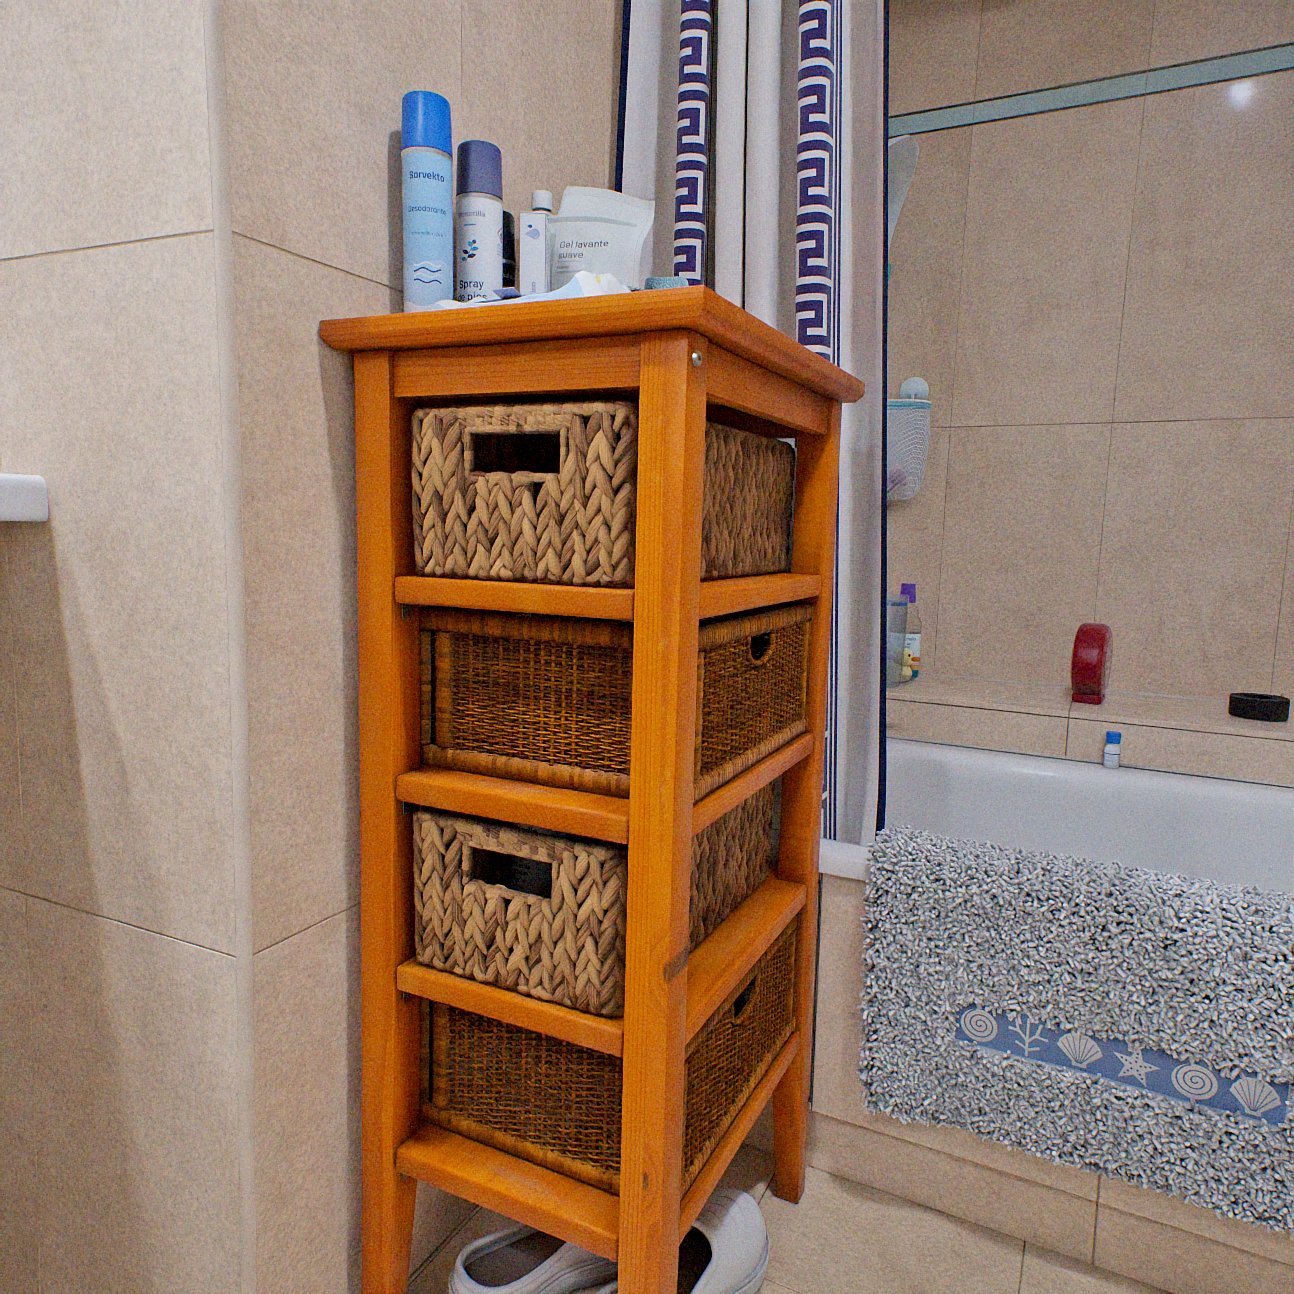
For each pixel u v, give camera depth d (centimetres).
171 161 75.7
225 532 77.4
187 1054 86.0
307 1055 89.2
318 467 84.5
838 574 122.8
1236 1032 96.0
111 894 88.7
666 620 72.9
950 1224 116.3
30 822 93.2
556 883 81.4
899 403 192.2
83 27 78.5
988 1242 113.7
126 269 79.3
